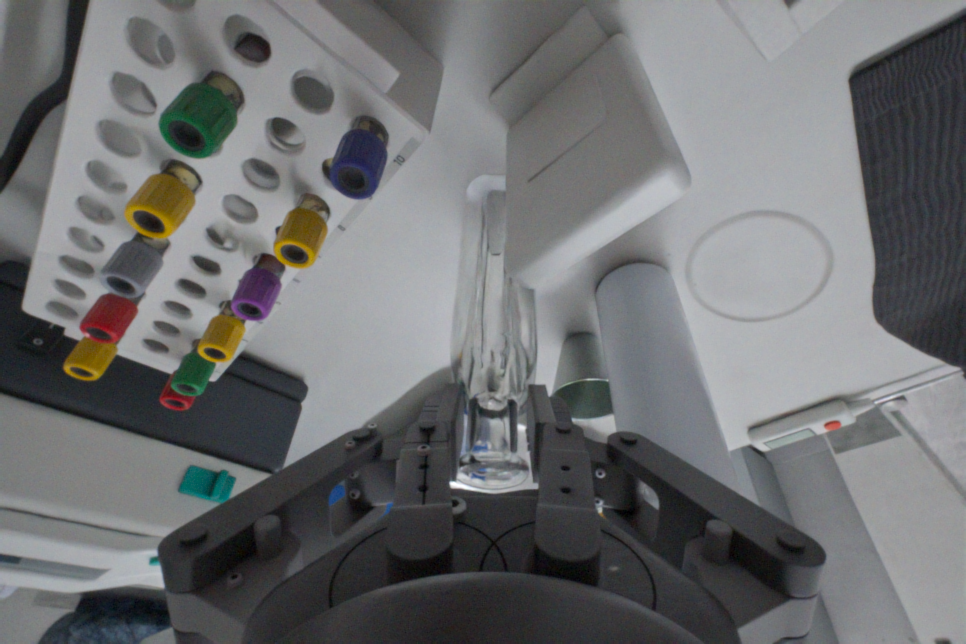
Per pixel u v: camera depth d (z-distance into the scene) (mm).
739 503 105
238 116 160
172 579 87
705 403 220
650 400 221
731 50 194
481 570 86
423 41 193
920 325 317
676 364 231
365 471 130
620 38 183
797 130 220
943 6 181
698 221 261
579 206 144
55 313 243
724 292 304
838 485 2171
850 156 230
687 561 100
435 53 196
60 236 202
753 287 300
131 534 268
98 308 209
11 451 245
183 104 134
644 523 128
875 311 312
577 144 164
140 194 158
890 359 358
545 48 191
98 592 765
